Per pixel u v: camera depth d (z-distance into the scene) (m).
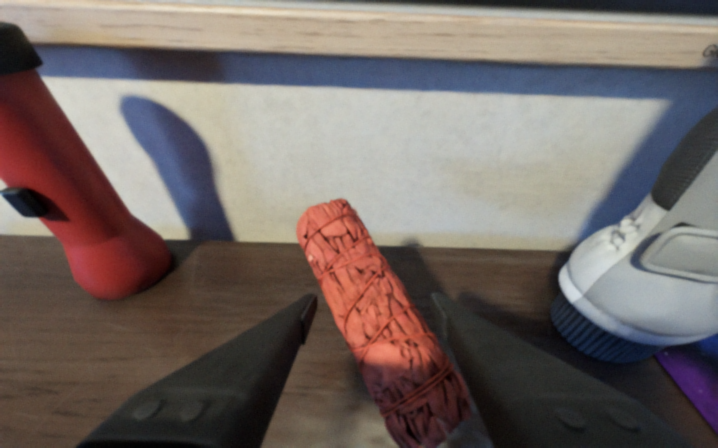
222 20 0.156
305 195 0.266
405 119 0.216
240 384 0.065
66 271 0.234
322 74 0.196
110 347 0.186
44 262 0.240
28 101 0.141
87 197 0.174
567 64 0.170
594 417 0.053
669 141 0.226
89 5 0.153
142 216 0.285
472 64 0.191
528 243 0.306
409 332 0.105
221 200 0.270
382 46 0.164
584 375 0.066
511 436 0.055
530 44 0.162
